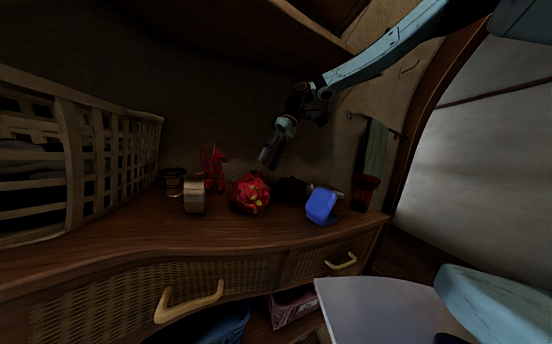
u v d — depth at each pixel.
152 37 0.335
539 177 1.085
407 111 0.812
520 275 1.134
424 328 0.219
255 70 0.452
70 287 0.153
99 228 0.181
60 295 0.152
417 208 1.494
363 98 0.645
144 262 0.171
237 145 0.502
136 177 0.266
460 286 0.115
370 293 0.243
